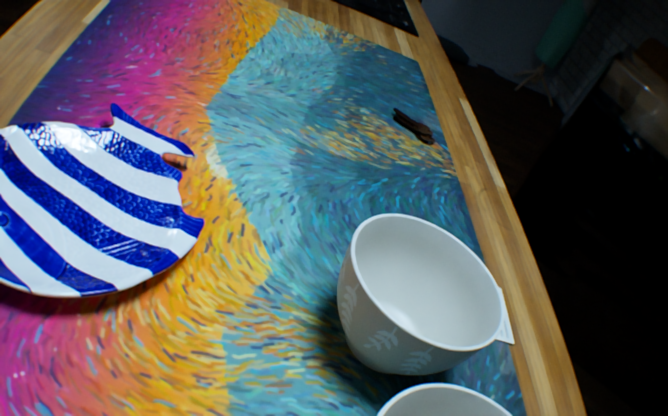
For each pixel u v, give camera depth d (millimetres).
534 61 4748
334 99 680
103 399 285
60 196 368
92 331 315
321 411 347
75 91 478
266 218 465
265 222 461
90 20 586
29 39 508
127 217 384
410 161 644
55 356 289
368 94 733
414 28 1053
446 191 629
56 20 556
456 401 308
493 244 590
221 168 488
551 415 428
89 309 326
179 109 527
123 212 386
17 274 298
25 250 321
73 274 323
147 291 358
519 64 4709
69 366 289
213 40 666
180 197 439
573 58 4589
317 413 344
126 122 439
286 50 730
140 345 325
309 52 756
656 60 3370
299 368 366
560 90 4674
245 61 658
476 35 4448
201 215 434
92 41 553
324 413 346
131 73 539
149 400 300
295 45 755
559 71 4759
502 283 543
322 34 829
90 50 539
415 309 431
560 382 465
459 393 305
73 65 506
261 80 638
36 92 452
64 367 287
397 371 359
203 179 467
